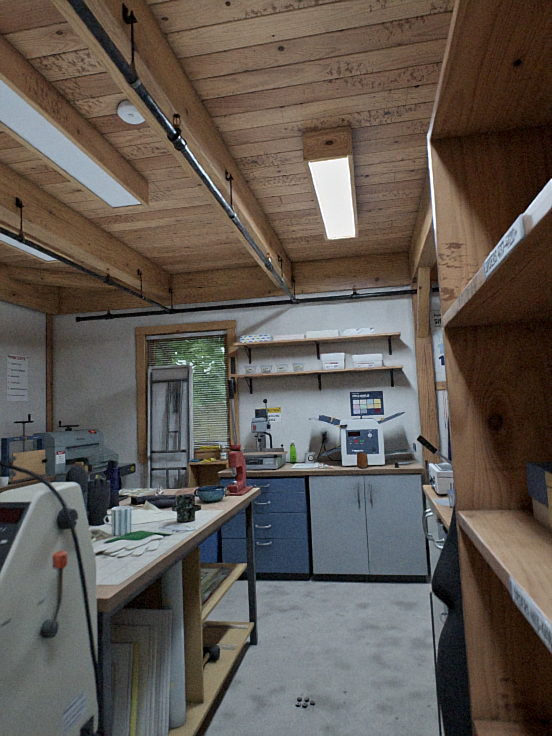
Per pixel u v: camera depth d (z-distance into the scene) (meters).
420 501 3.799
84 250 3.498
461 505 0.894
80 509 1.142
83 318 5.095
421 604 3.392
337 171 2.702
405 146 2.752
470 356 0.913
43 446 3.992
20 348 4.785
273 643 2.917
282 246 4.341
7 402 4.571
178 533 1.960
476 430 0.900
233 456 2.847
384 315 4.648
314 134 2.553
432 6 1.791
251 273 4.887
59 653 1.038
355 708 2.253
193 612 2.160
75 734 1.075
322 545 3.904
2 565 0.905
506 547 0.655
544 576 0.542
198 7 1.751
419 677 2.486
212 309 4.856
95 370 5.138
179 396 4.883
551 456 0.874
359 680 2.482
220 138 2.556
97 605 1.297
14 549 0.931
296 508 3.965
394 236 4.210
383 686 2.420
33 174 2.885
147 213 3.510
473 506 0.891
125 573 1.487
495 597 0.872
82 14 1.246
